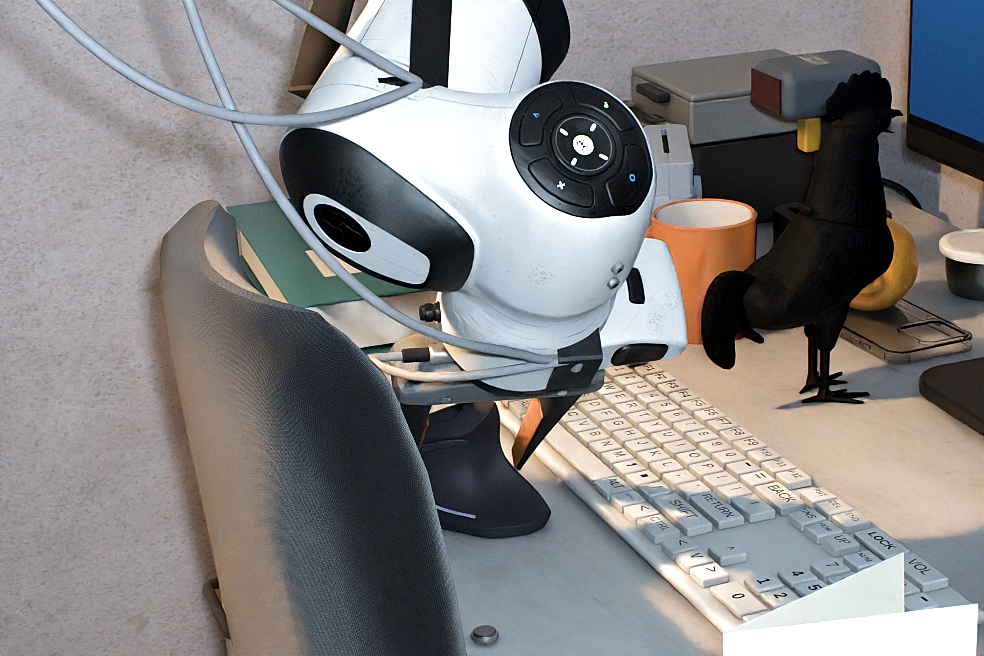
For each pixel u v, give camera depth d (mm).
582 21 1835
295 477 866
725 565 1112
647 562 1145
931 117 1442
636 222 886
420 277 928
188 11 819
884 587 817
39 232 1728
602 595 1109
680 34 1872
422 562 835
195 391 977
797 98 1546
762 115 1716
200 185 1763
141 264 1768
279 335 883
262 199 1786
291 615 925
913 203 1801
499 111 880
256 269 1667
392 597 838
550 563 1150
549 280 902
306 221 939
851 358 1441
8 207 1712
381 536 833
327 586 870
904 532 1166
